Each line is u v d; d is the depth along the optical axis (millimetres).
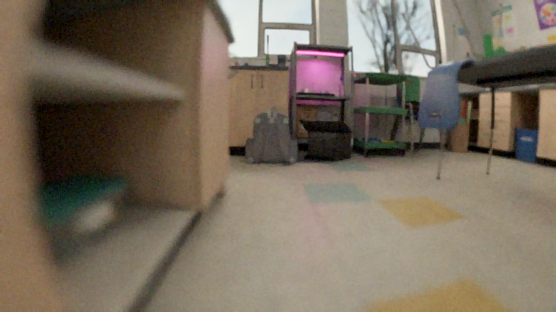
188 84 567
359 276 472
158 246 395
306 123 2016
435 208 834
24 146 492
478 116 2459
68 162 576
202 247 601
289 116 2705
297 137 2610
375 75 2080
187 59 560
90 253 323
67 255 280
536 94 1640
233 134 2114
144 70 558
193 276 467
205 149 655
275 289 441
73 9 473
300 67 2626
